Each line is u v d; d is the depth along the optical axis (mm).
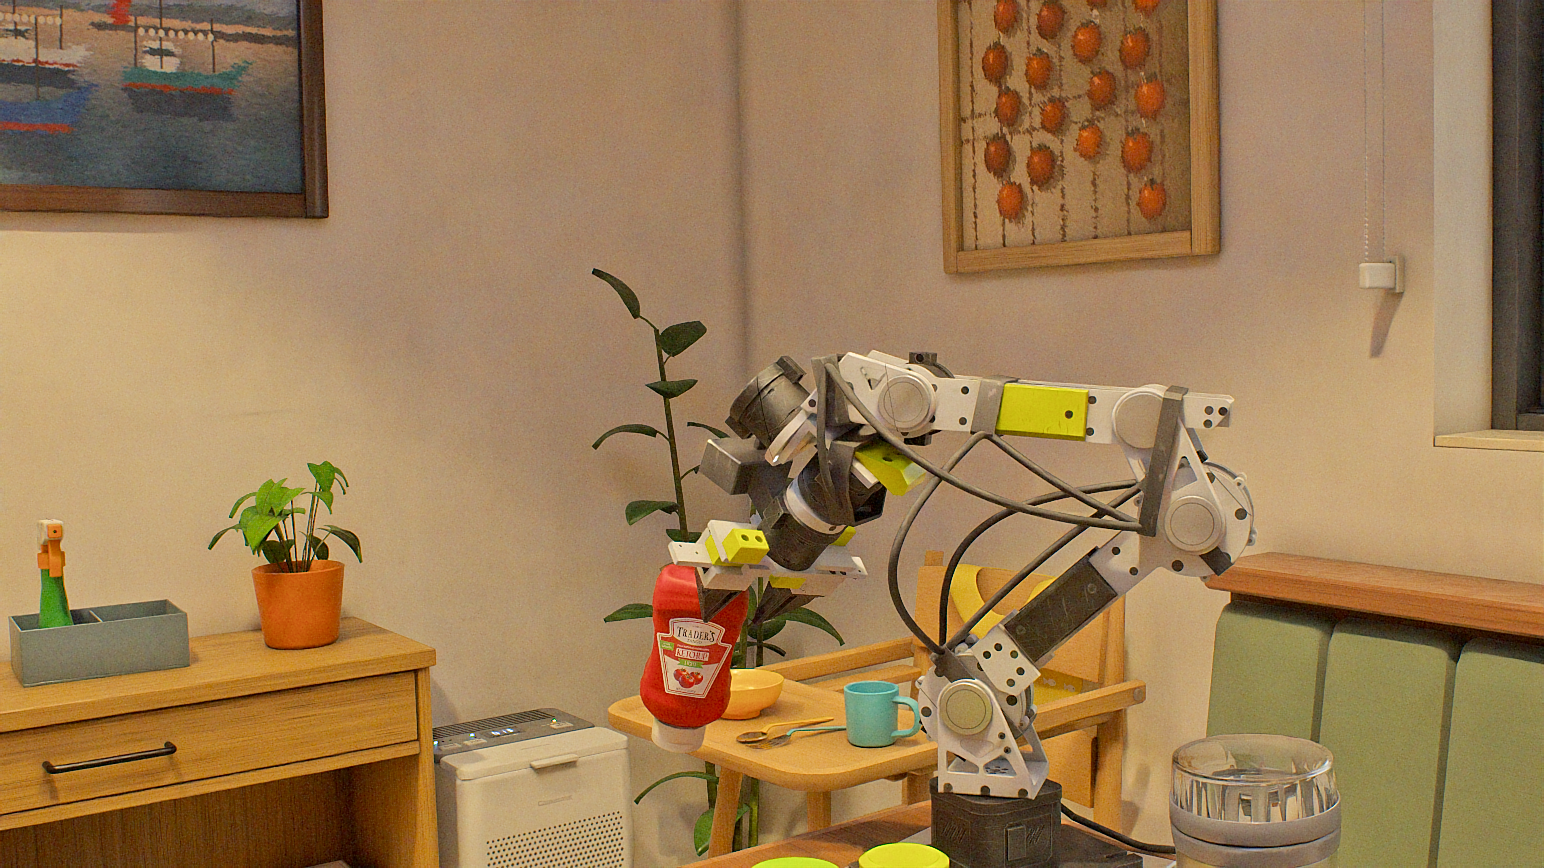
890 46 2291
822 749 1661
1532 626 1406
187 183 2081
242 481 2154
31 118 1959
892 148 2304
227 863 2155
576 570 2481
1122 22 1912
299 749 1919
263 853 2186
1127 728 1994
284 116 2156
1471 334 1649
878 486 1218
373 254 2253
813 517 1235
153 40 2044
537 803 2119
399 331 2283
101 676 1868
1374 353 1664
